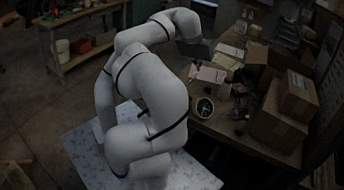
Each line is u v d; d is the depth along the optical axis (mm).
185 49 712
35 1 3325
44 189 1132
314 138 610
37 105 1814
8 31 3700
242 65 1167
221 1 3132
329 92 607
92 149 807
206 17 4794
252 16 2923
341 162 647
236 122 781
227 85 836
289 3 2451
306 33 935
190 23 571
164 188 632
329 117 538
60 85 2127
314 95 574
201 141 1483
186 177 759
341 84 506
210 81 988
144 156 344
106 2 2117
